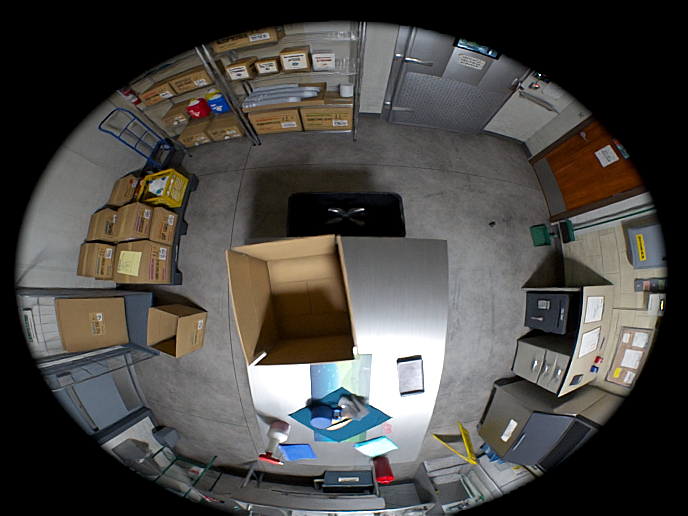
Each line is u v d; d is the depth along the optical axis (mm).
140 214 1228
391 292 829
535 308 1569
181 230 1675
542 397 1092
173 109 1107
